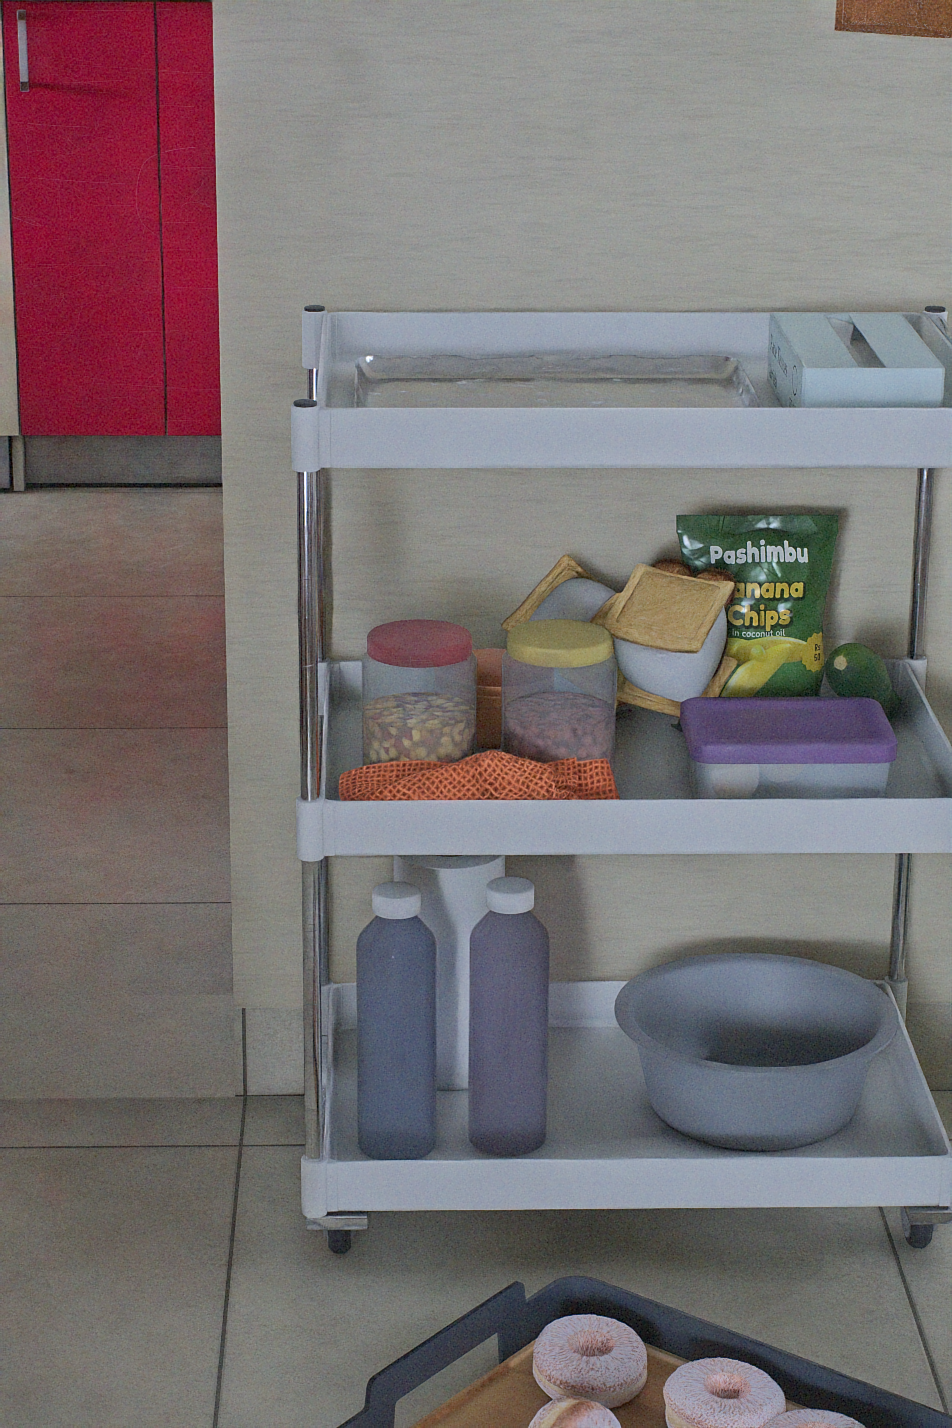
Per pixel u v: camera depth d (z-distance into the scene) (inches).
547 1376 95.74
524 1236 108.03
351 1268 105.79
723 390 103.61
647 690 105.87
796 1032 112.73
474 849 98.40
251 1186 111.39
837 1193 103.00
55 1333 101.55
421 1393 98.22
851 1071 106.13
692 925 116.75
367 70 105.60
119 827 145.33
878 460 94.51
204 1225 108.60
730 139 106.80
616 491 110.92
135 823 145.84
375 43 105.30
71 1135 115.12
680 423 93.91
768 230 107.91
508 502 110.93
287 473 110.30
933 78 106.32
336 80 105.68
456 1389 98.46
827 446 94.31
